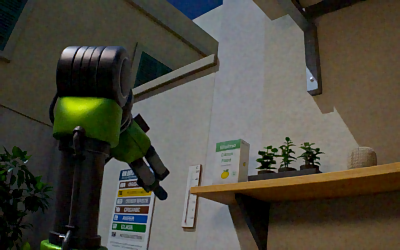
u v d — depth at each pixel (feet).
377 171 2.042
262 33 4.254
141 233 4.431
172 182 4.408
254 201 3.060
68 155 1.070
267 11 3.632
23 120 7.531
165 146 4.803
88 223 1.042
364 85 2.974
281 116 3.564
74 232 1.008
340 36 3.364
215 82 4.552
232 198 3.210
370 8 3.185
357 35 3.209
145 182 1.553
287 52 3.832
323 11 3.651
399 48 2.803
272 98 3.745
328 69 3.339
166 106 5.161
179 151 4.543
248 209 2.966
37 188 5.779
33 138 7.658
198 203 3.941
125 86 1.200
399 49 2.801
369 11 3.184
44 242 1.007
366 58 3.049
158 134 5.034
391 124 2.648
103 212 5.334
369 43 3.074
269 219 3.194
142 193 4.741
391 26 2.934
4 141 7.060
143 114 5.550
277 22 4.131
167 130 4.912
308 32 3.561
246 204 2.956
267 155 3.113
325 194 2.673
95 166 1.093
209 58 4.741
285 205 3.130
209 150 4.147
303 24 3.490
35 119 7.727
